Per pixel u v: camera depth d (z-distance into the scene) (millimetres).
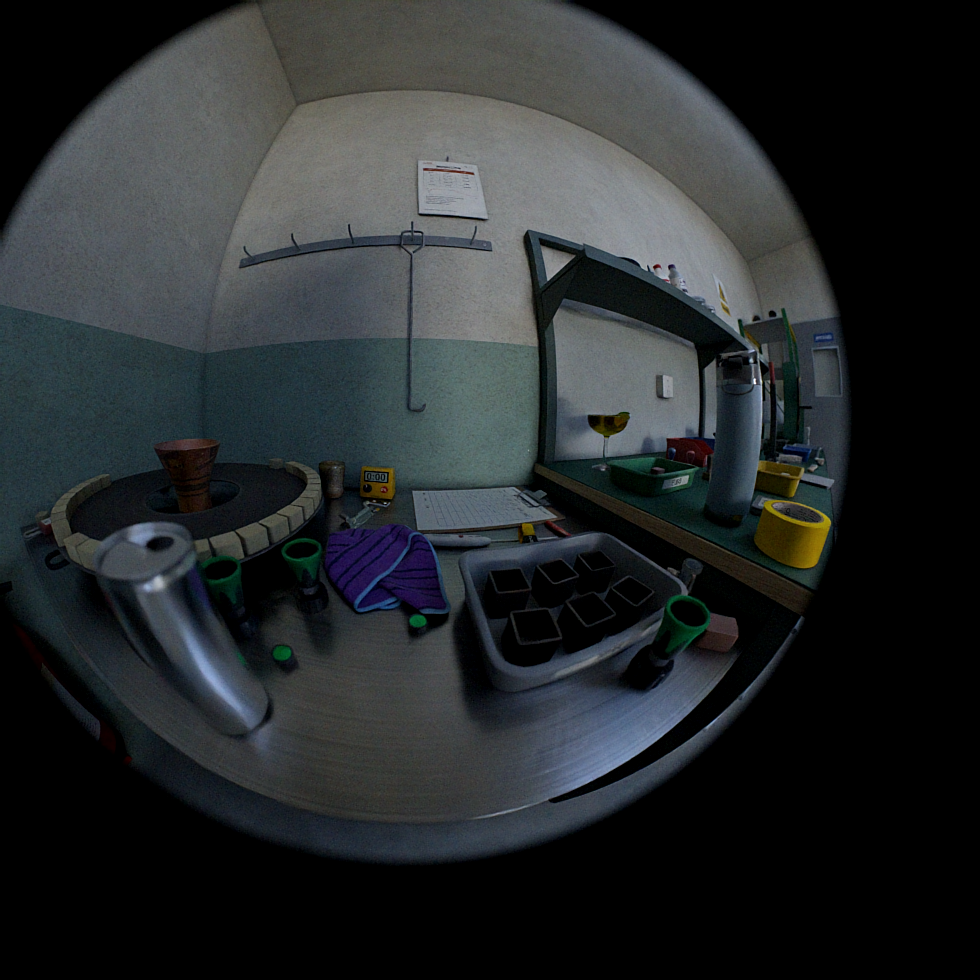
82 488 155
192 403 594
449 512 464
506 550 240
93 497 177
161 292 398
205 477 347
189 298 514
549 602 176
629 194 564
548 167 576
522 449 632
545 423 596
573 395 607
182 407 550
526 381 624
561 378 605
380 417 634
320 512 451
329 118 574
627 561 177
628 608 115
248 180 574
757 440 86
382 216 607
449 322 620
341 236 612
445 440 634
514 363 622
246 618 140
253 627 140
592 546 235
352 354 628
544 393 601
